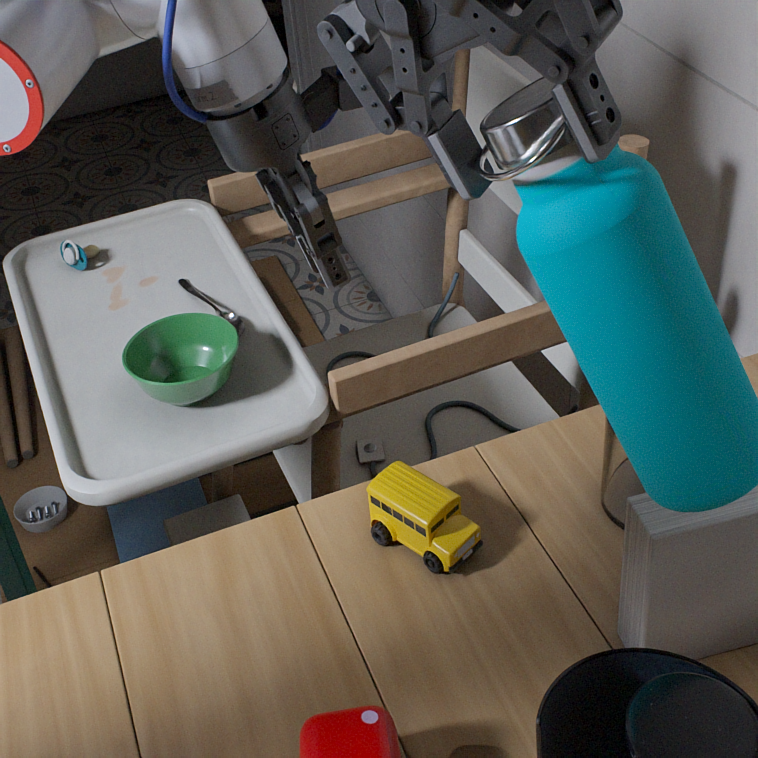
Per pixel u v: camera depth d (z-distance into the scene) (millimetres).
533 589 796
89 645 793
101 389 1020
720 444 530
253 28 783
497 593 796
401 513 813
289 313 2426
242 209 1273
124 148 3144
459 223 1359
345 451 1217
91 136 3221
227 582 827
